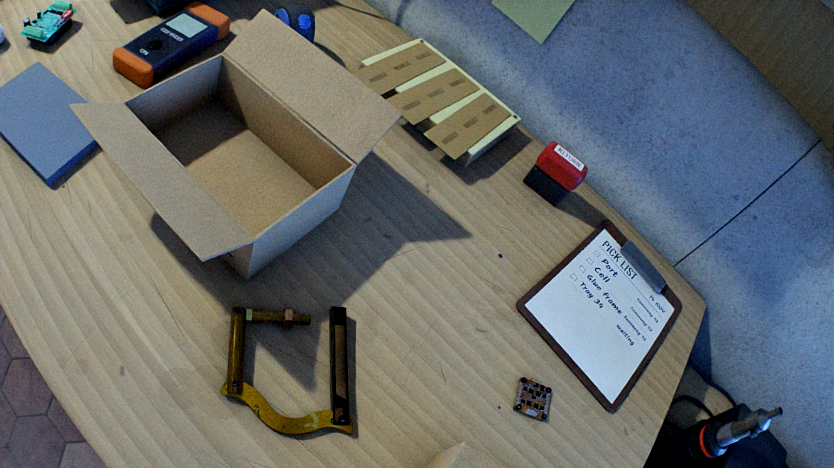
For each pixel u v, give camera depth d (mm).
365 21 745
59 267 382
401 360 467
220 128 529
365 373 447
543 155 622
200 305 422
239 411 386
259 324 435
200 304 423
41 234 388
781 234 567
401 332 483
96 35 539
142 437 341
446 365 481
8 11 502
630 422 520
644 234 709
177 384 377
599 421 506
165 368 380
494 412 471
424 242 552
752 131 532
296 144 510
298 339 442
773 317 627
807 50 423
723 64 515
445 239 565
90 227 415
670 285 672
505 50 692
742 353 690
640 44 570
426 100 639
